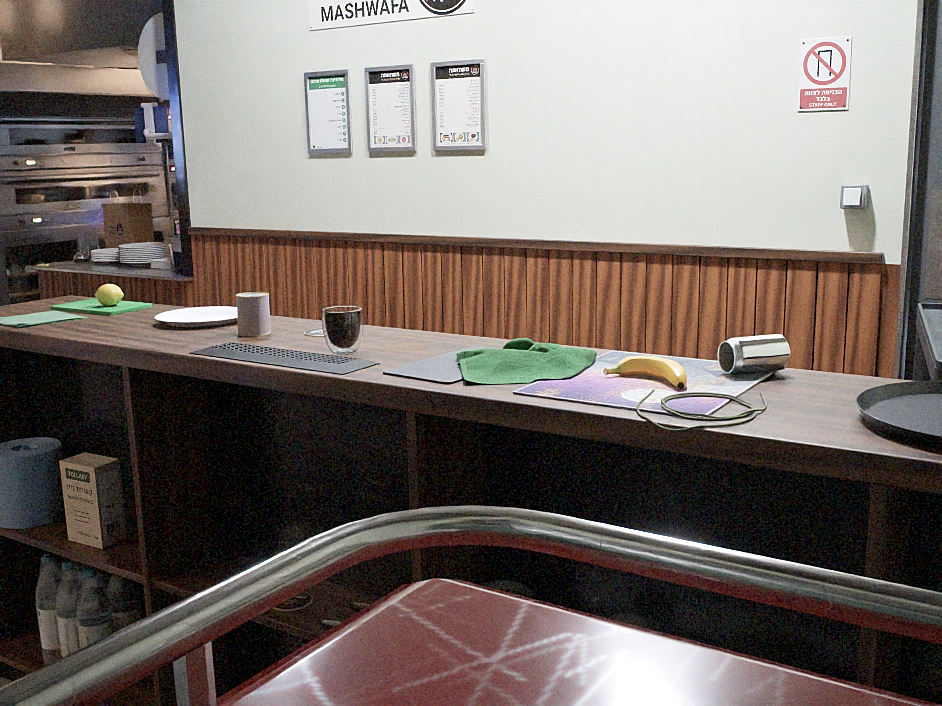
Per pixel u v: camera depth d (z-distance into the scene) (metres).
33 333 2.354
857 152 2.956
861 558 1.594
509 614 0.218
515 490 1.946
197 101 4.447
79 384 2.679
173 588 2.272
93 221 6.818
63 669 0.133
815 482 1.613
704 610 1.767
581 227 3.508
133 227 5.509
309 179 4.165
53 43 5.712
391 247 3.977
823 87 2.972
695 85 3.189
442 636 0.209
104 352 2.203
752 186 3.148
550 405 1.598
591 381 1.737
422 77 3.760
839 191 3.005
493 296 3.751
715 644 1.767
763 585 0.159
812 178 3.042
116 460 2.511
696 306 3.313
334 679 0.193
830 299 3.068
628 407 1.562
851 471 1.341
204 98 4.419
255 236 4.368
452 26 3.647
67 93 6.443
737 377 1.742
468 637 0.208
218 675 2.519
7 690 0.127
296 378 1.887
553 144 3.508
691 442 1.463
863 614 0.151
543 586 1.951
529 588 1.902
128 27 5.338
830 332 3.086
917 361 2.783
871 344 3.024
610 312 3.494
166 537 2.335
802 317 3.125
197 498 2.405
